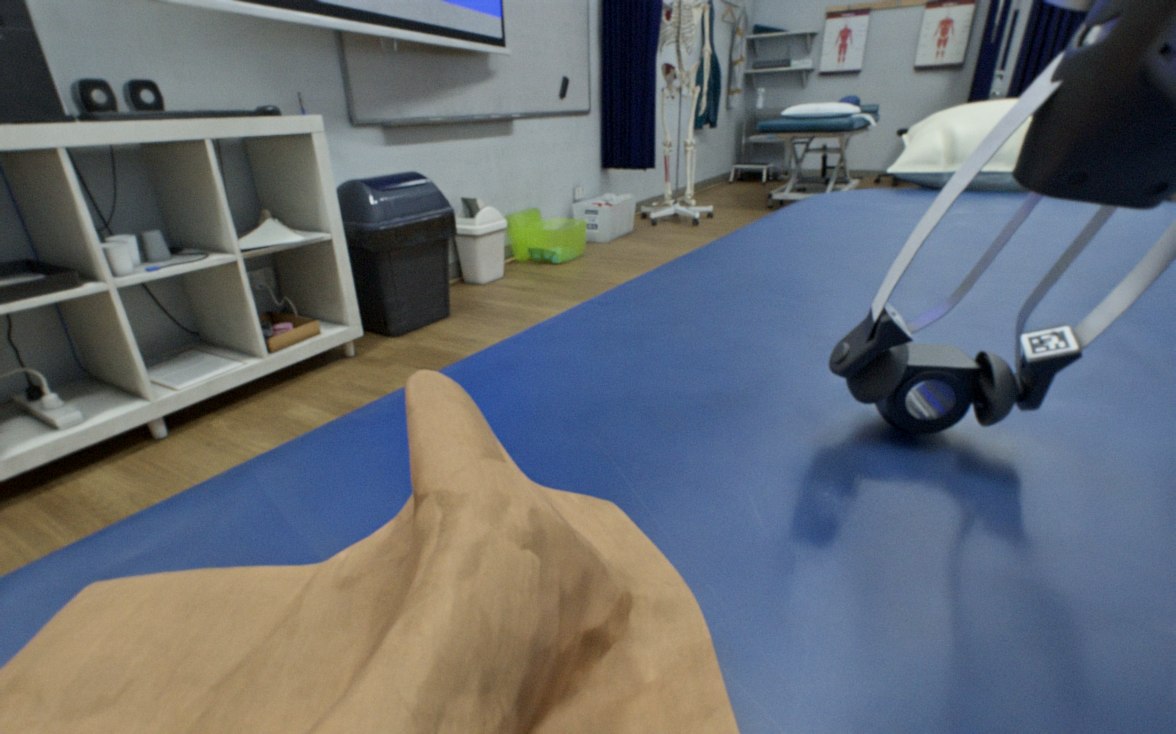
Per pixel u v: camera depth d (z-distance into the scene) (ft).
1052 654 0.637
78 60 5.570
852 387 1.023
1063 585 0.725
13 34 4.234
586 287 9.958
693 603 0.716
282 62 7.227
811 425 1.108
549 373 1.384
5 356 5.526
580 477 0.974
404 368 7.037
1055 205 3.188
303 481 1.007
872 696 0.601
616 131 13.759
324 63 7.700
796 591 0.732
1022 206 0.765
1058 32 9.411
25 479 5.094
